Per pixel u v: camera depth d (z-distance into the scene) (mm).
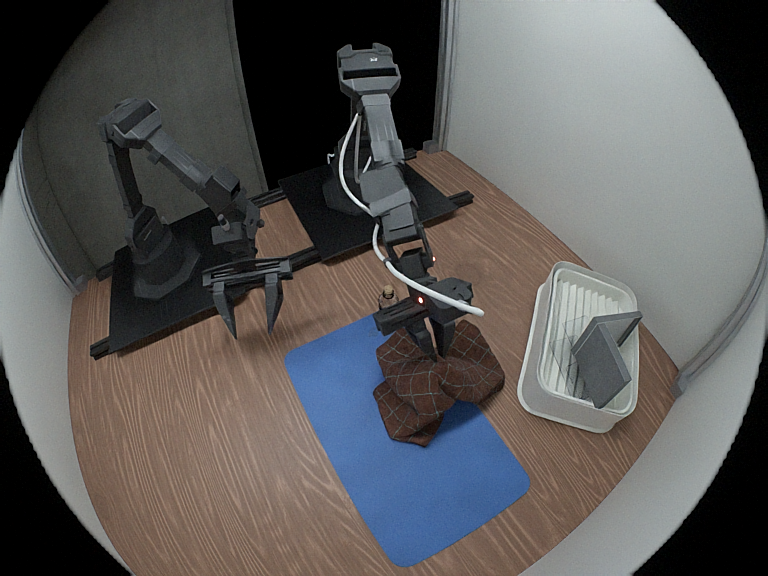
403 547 391
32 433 210
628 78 436
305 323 669
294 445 507
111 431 473
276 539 393
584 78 540
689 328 502
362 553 386
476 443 505
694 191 406
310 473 476
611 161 585
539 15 534
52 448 292
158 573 266
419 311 497
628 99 466
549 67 607
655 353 586
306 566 364
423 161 1074
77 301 694
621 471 428
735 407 159
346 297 712
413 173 959
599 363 459
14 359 262
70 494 240
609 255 690
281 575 346
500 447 497
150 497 400
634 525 213
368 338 645
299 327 663
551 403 486
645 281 607
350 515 431
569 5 442
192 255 738
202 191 497
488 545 384
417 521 421
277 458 490
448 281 407
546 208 833
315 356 619
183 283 684
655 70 357
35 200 896
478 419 533
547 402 490
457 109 979
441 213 836
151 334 604
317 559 375
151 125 423
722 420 189
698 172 378
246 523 406
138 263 625
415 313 480
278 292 532
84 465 391
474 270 759
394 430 508
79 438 434
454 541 394
